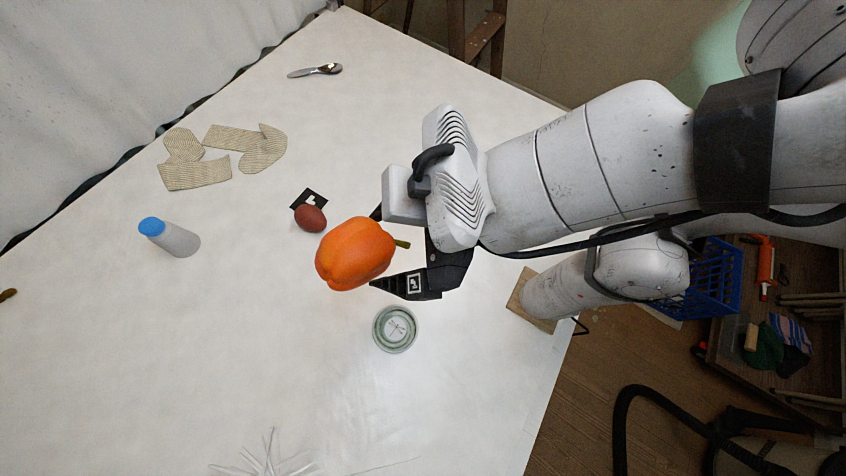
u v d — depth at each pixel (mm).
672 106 118
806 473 902
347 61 901
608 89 1577
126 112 660
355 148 772
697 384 1334
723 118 101
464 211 147
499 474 514
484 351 594
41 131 566
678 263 324
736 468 1066
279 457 501
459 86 894
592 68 1541
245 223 665
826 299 1233
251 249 642
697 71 1322
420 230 691
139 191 677
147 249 625
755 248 1489
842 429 1133
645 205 136
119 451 488
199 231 649
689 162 113
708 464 1153
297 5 912
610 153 131
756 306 1362
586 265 405
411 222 188
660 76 1410
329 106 823
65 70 546
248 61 855
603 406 1268
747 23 121
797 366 1261
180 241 586
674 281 321
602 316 1427
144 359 543
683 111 114
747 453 948
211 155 730
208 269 618
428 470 509
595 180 138
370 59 912
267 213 679
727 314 1227
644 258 332
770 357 1259
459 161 156
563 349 610
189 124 763
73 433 493
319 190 713
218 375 542
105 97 613
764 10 114
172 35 663
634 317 1437
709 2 1144
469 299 634
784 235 266
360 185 728
